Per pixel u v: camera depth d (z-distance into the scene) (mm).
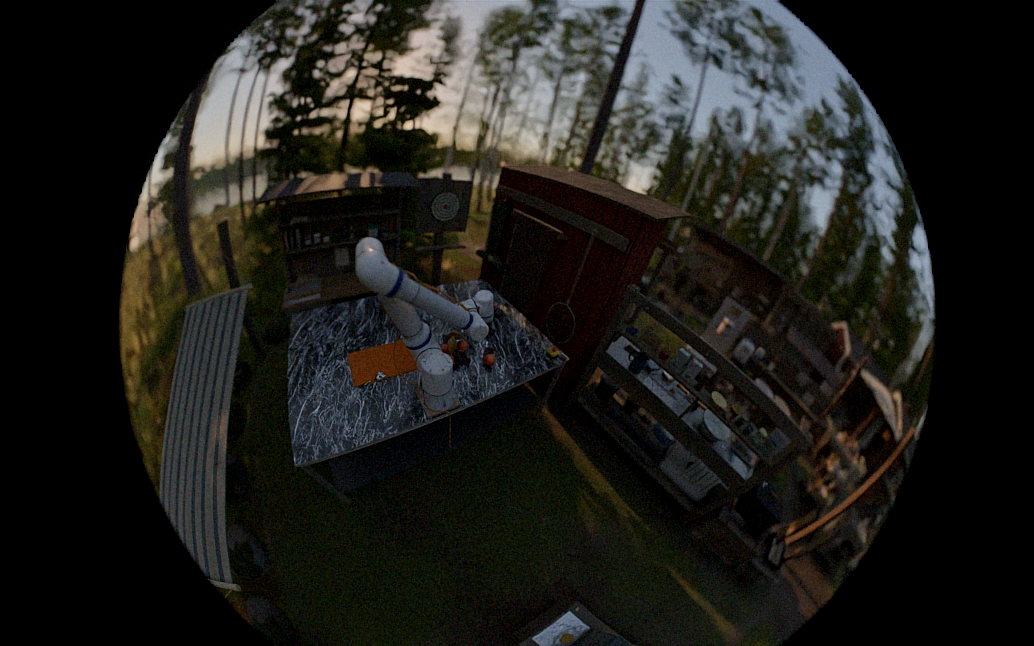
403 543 1118
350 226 1886
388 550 1033
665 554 1299
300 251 1540
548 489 1764
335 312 1569
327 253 1864
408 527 1226
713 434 1365
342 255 1989
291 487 1029
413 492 1460
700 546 1330
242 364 1430
